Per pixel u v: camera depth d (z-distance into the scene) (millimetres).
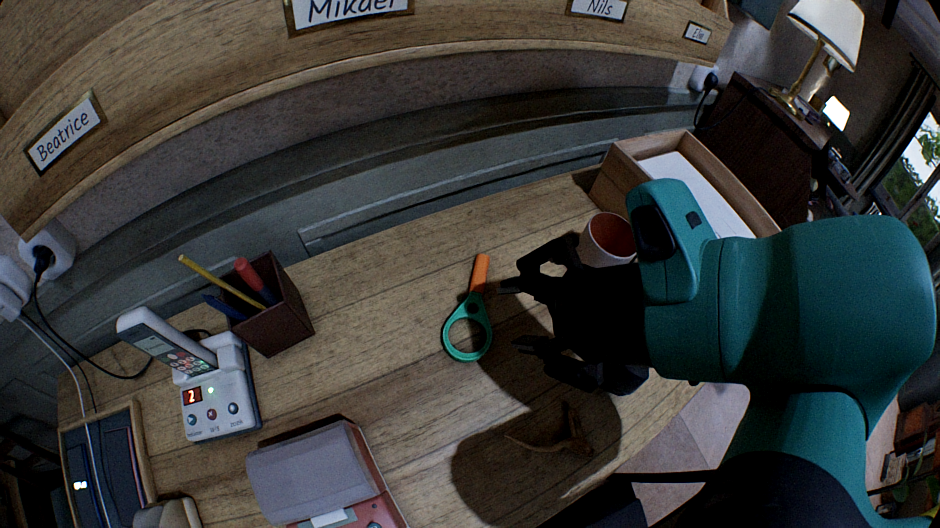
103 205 204
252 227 372
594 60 414
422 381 362
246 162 299
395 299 416
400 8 185
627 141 463
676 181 174
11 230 99
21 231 86
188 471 249
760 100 514
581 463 319
